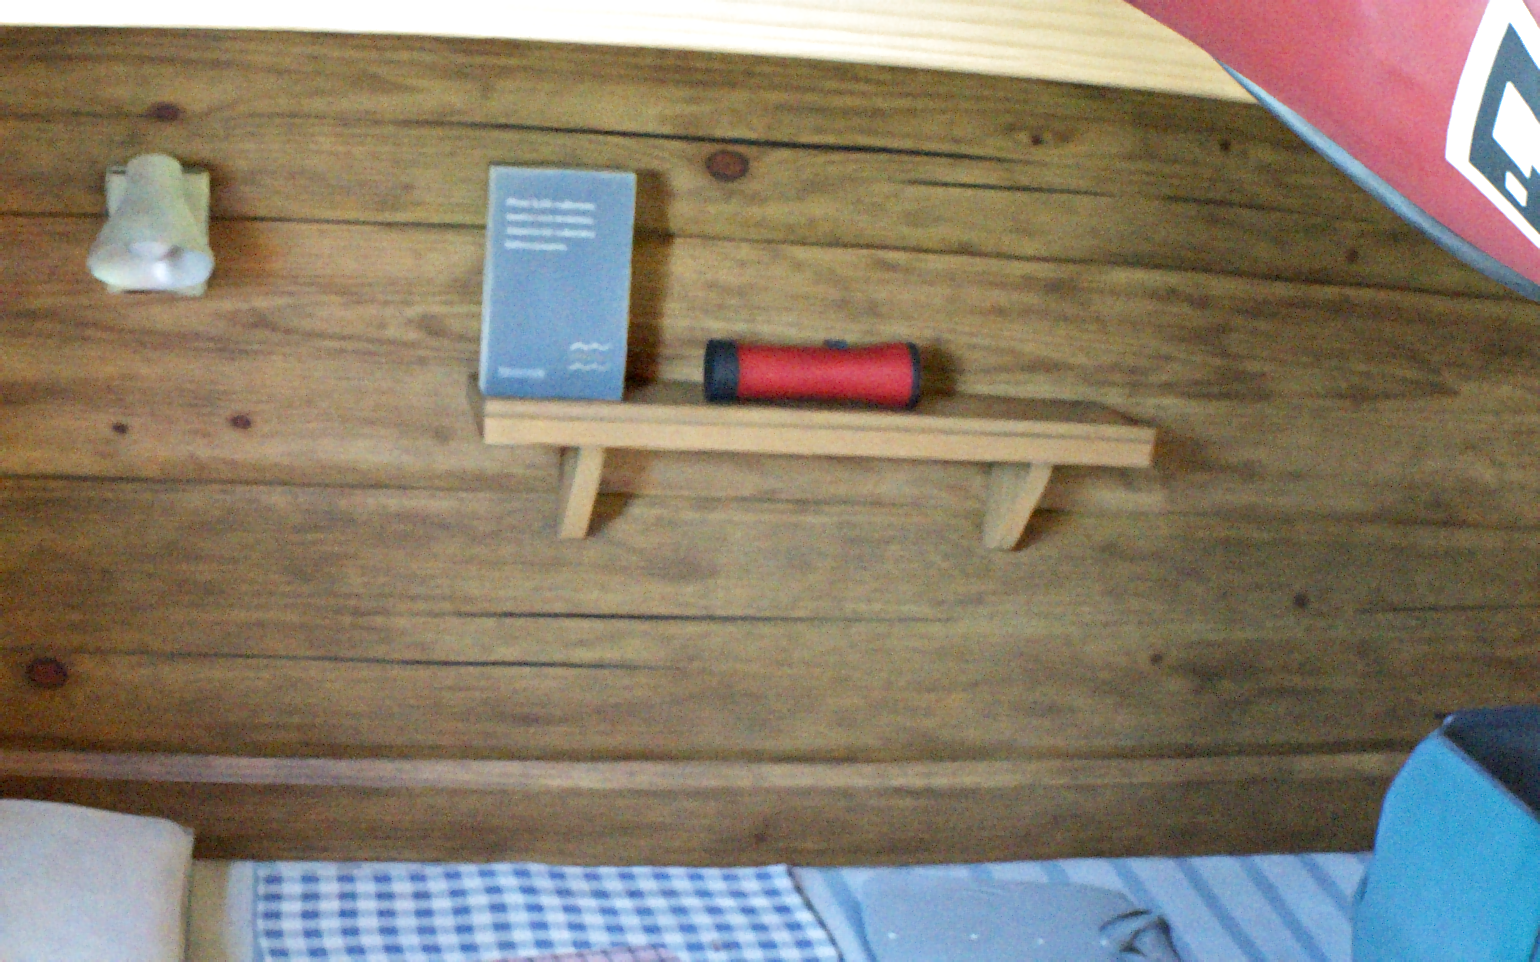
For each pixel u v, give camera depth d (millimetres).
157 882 1615
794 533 1822
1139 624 1833
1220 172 1702
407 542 1841
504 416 1666
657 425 1661
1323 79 233
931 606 1837
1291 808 1883
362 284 1774
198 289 1757
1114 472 1790
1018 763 1888
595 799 1905
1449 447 1762
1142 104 1689
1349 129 240
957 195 1725
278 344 1793
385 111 1730
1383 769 1869
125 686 1892
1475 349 1731
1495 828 1310
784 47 849
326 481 1836
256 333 1791
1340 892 1739
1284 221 1711
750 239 1765
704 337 1773
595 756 1900
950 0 838
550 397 1718
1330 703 1849
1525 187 202
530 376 1714
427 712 1887
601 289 1689
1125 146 1701
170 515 1842
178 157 1750
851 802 1897
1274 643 1833
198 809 1925
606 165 1734
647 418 1660
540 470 1817
